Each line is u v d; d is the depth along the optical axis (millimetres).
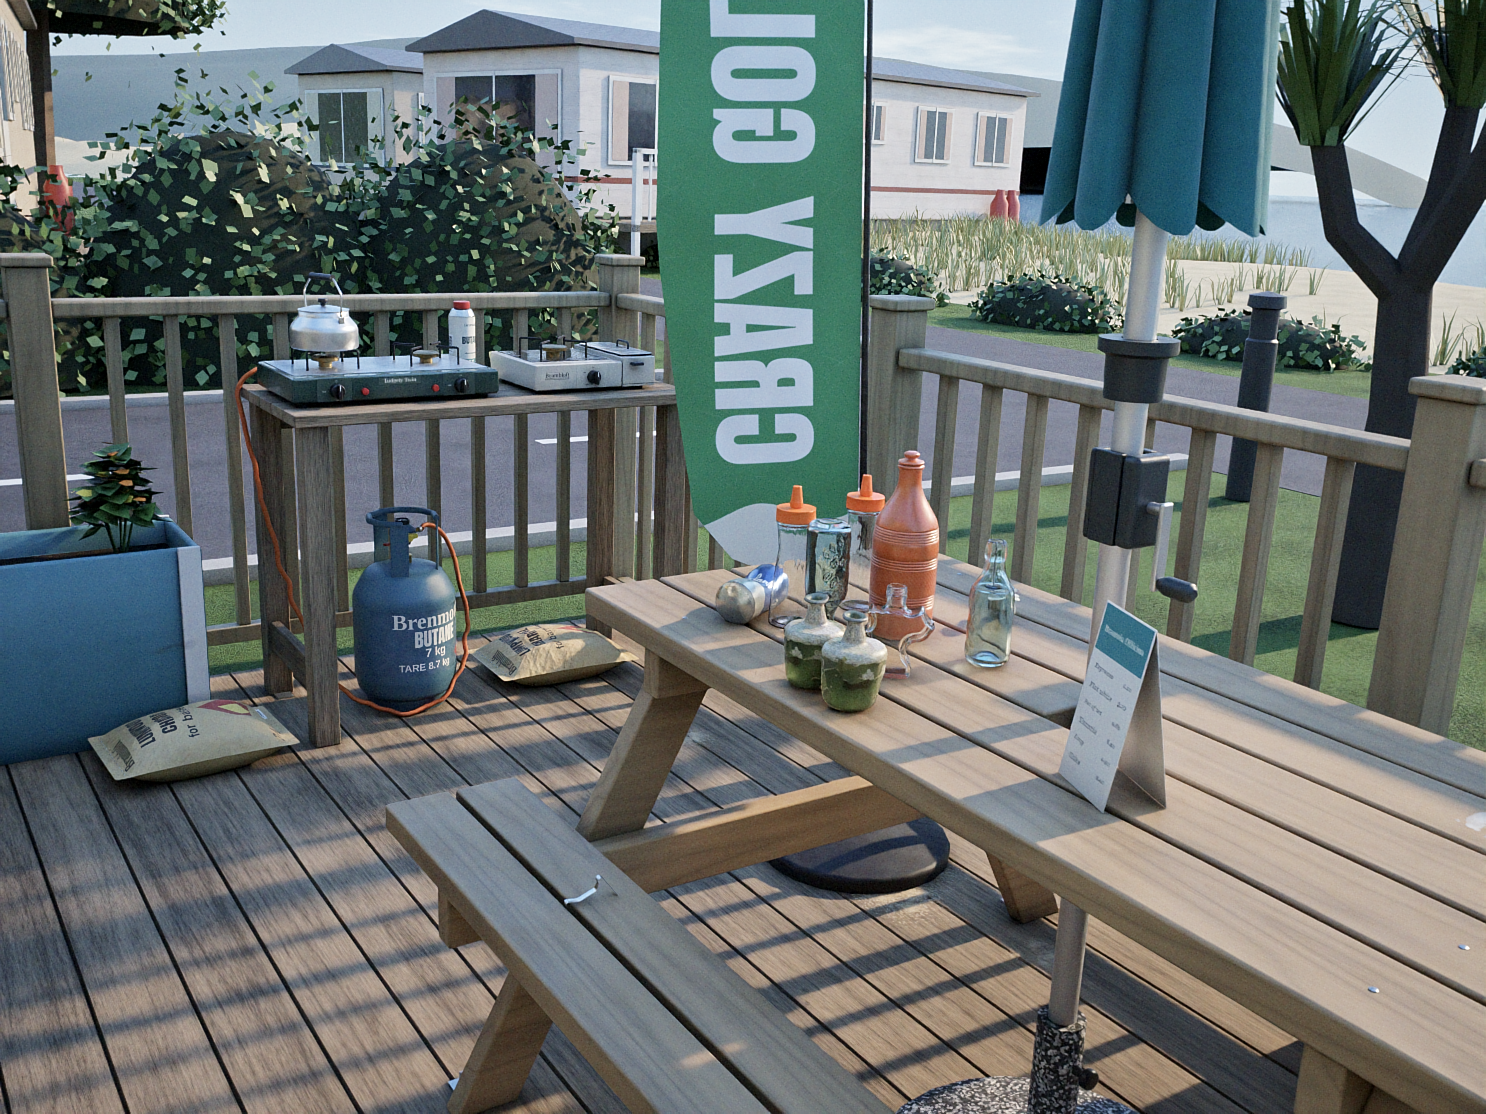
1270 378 6244
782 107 2498
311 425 3107
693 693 2099
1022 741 1632
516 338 3989
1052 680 1837
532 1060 2101
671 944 1719
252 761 3195
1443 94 4501
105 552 3421
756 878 2795
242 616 3744
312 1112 2060
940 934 2615
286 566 3573
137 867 2740
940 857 2846
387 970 2427
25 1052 2169
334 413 3134
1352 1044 1101
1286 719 1741
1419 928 1250
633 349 3717
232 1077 2130
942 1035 2307
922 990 2432
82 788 3067
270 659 3609
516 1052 2081
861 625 1687
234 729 3166
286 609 3600
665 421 3639
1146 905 1271
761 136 2503
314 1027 2261
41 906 2586
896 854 2825
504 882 1851
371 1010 2312
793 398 2652
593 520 4051
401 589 3460
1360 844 1407
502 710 3598
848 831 2291
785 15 2462
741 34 2456
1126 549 1660
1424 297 4366
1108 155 1475
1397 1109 1126
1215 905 1276
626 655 3891
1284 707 1774
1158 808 1471
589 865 1905
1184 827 1429
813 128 2525
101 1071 2132
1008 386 2778
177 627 3301
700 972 1662
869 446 3155
